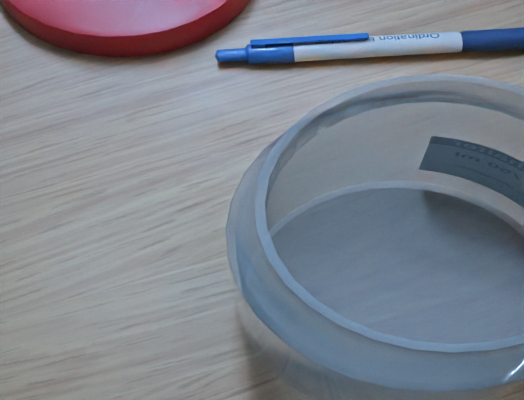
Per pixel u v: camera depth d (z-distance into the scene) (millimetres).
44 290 408
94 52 443
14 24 452
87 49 441
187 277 409
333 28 448
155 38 432
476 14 450
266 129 432
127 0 434
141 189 423
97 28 430
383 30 448
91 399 392
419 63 442
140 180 424
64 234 416
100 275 410
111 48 437
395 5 452
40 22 432
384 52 436
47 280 409
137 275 410
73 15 432
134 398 392
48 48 447
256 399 392
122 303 406
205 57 444
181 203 420
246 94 438
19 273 411
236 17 451
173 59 444
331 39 433
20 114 436
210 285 408
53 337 401
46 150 430
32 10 433
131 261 412
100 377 395
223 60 437
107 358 398
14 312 405
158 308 405
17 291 408
